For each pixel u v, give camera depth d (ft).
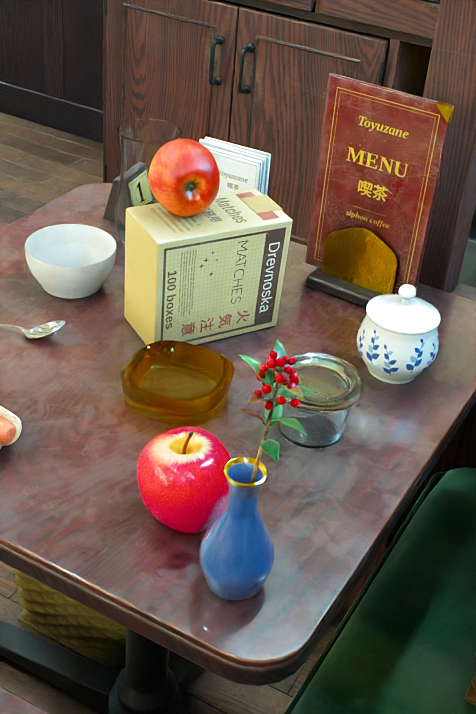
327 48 6.749
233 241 3.290
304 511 2.819
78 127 10.158
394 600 3.543
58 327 3.416
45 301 3.625
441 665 3.316
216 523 2.465
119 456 2.954
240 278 3.394
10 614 5.113
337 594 2.577
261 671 2.404
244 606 2.518
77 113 10.081
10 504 2.756
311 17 6.762
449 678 3.274
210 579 2.490
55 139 10.105
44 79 10.114
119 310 3.612
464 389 3.366
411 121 3.406
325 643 5.109
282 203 7.496
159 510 2.634
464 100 3.611
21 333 3.445
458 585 3.606
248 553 2.437
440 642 3.394
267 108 7.185
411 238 3.608
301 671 4.958
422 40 6.466
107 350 3.399
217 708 4.745
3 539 2.649
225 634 2.441
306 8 6.694
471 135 3.659
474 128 3.641
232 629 2.456
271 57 6.983
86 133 10.143
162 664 4.261
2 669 4.835
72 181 9.335
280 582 2.594
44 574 2.622
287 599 2.548
